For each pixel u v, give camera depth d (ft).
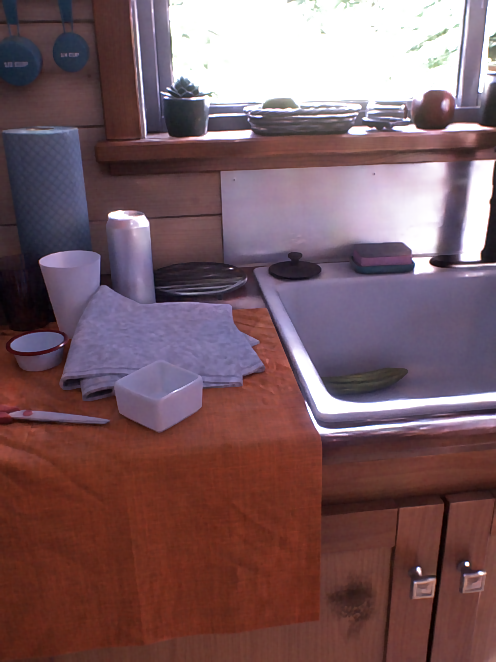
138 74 3.612
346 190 4.008
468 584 2.591
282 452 2.222
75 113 3.647
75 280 2.928
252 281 3.833
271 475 2.245
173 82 4.053
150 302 3.351
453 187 4.090
